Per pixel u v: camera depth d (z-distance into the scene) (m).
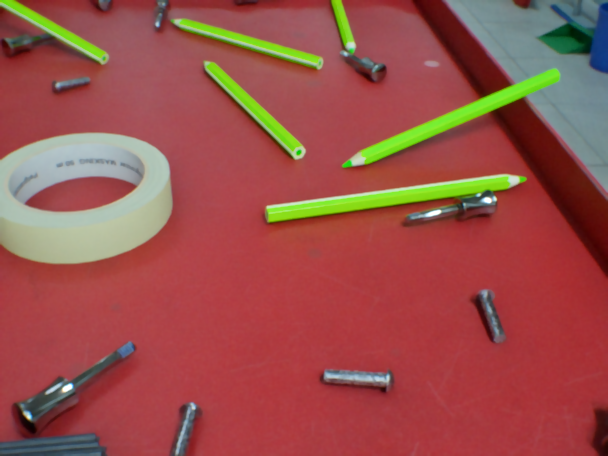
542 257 0.376
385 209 0.409
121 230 0.357
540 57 2.885
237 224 0.391
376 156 0.448
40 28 0.591
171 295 0.338
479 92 0.556
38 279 0.345
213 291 0.342
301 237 0.383
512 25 3.213
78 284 0.343
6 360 0.299
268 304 0.336
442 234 0.390
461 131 0.497
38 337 0.311
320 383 0.295
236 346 0.312
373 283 0.352
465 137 0.490
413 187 0.412
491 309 0.328
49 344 0.308
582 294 0.351
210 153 0.457
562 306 0.343
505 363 0.309
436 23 0.678
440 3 0.664
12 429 0.270
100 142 0.415
